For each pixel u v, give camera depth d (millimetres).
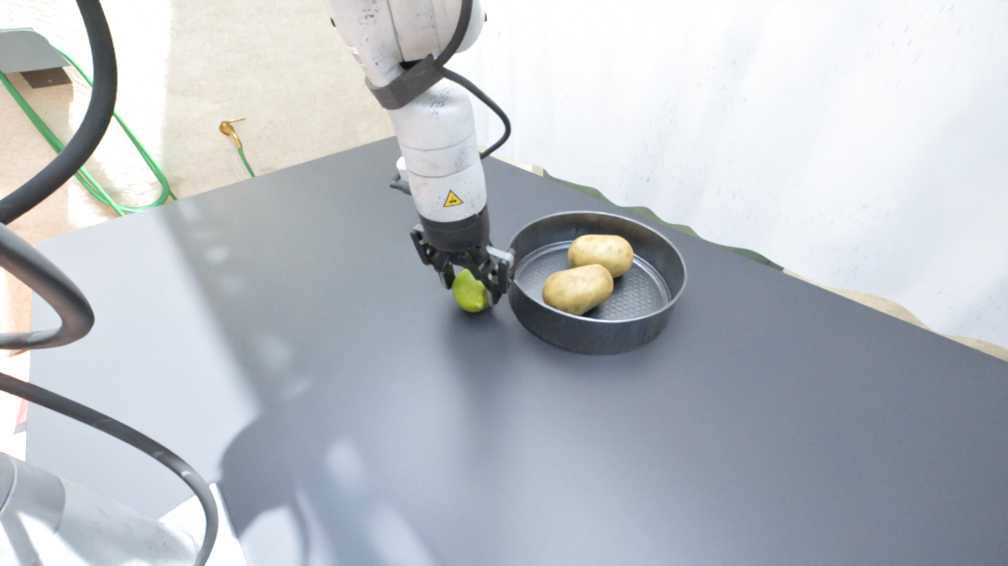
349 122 1918
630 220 563
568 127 742
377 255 610
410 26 225
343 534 307
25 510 174
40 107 1175
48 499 186
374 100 1963
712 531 305
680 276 480
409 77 249
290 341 469
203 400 405
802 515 313
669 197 653
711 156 580
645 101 597
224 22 1402
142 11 1242
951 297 448
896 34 389
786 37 442
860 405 391
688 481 335
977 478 334
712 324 483
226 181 1636
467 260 409
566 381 419
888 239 472
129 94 1305
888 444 359
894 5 383
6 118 1137
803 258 545
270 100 1622
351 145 1981
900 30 386
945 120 384
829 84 445
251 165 1679
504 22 742
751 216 575
